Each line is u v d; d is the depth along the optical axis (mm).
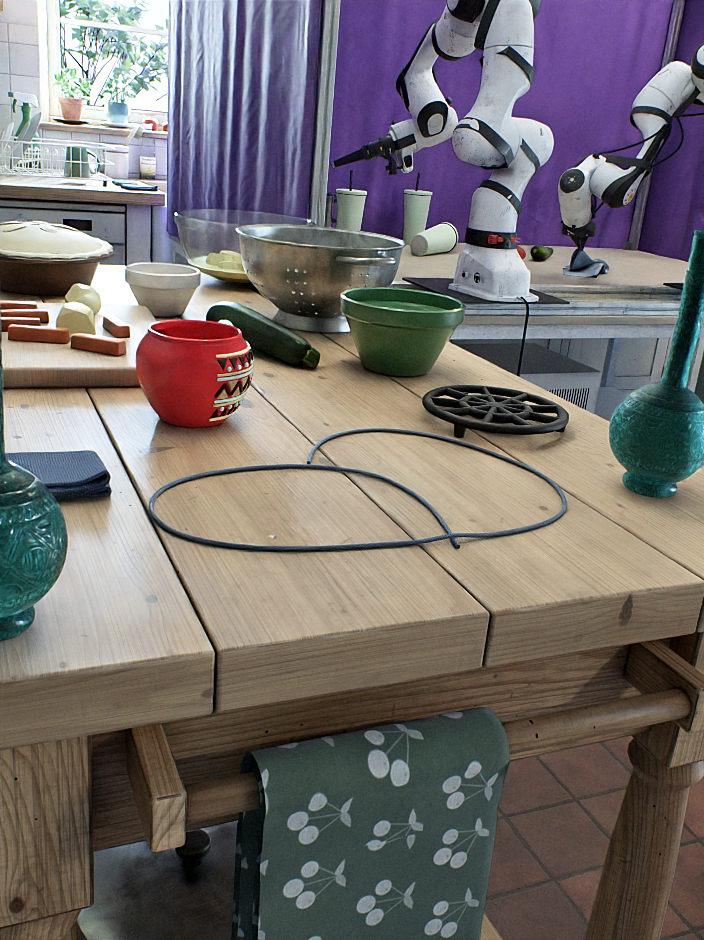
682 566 664
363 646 542
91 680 480
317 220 1858
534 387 1104
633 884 850
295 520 677
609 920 875
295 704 635
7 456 708
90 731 490
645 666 727
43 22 3415
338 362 1137
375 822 583
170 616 534
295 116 1861
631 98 3527
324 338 1256
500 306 2103
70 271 1349
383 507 716
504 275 2078
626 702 668
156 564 593
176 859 963
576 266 2901
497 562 640
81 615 527
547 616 591
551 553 661
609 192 2563
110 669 482
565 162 3509
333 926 599
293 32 1852
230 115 2254
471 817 615
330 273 1210
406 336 1051
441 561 634
